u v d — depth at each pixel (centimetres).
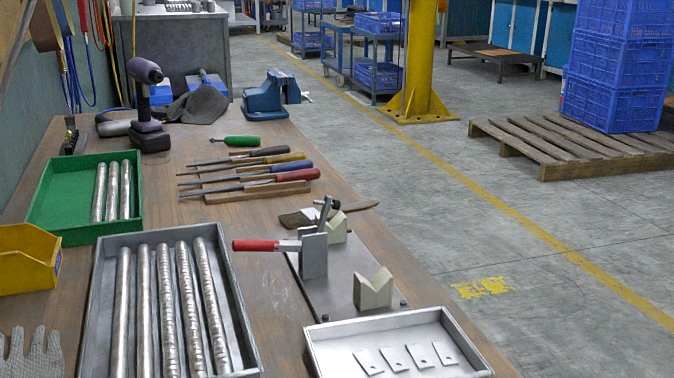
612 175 361.8
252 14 1092.0
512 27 677.9
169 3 462.8
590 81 413.3
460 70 683.7
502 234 286.0
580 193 334.7
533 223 297.6
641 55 380.9
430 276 89.4
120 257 90.3
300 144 150.8
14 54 68.1
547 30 619.0
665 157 367.1
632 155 360.9
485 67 701.6
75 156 130.4
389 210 312.6
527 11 649.1
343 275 87.7
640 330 213.4
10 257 82.4
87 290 85.6
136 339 74.3
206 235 98.3
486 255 266.2
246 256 95.2
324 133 445.5
